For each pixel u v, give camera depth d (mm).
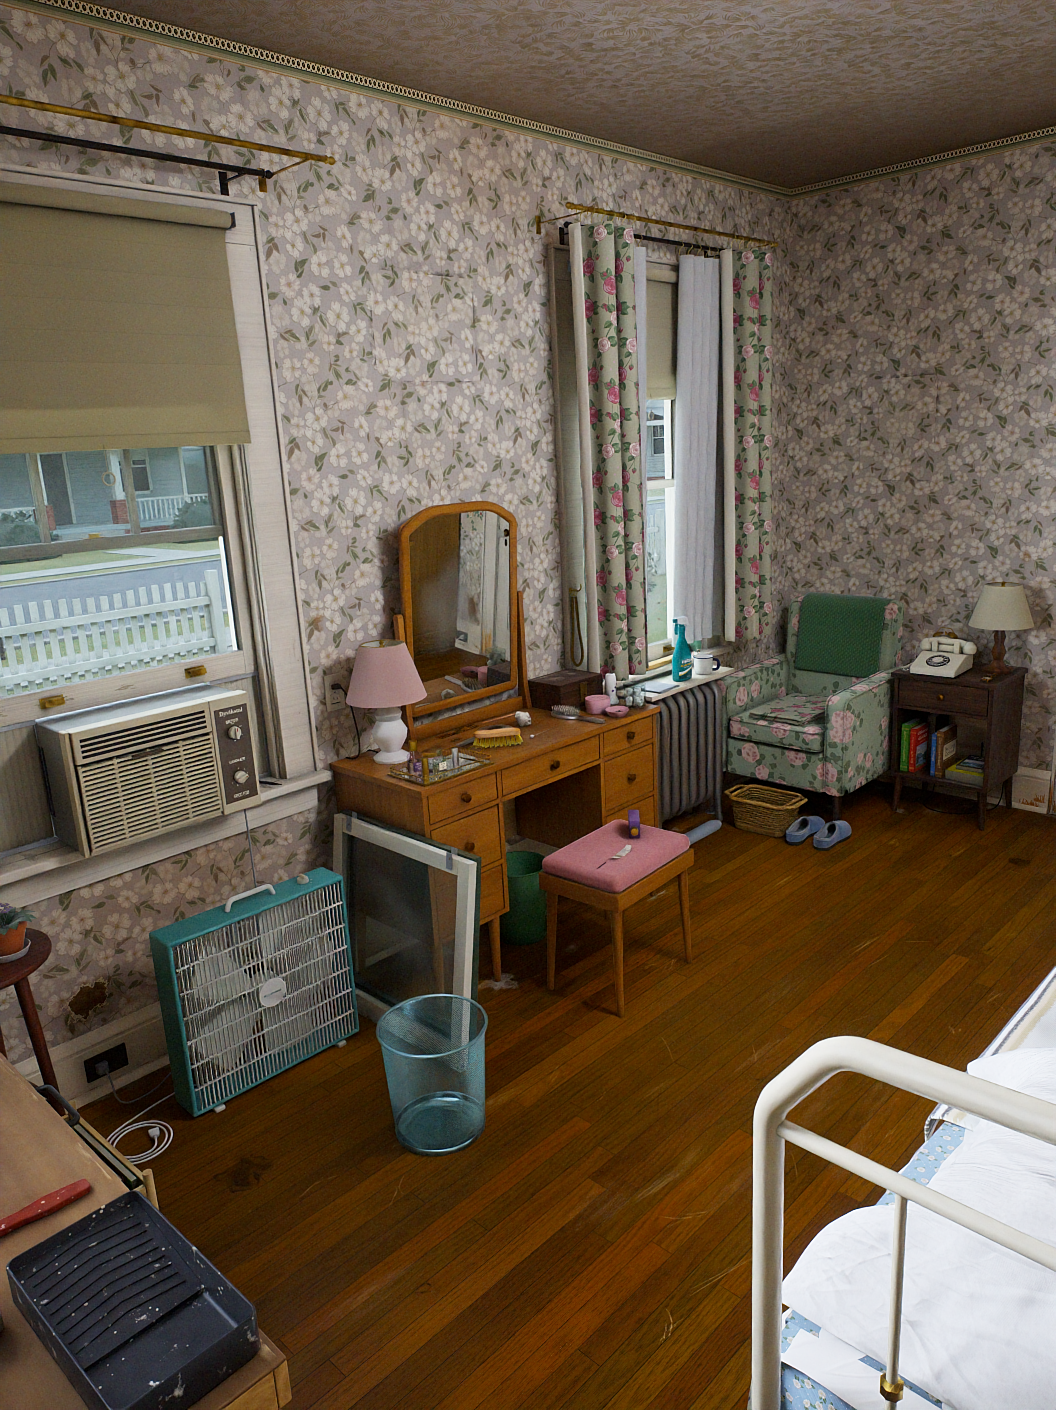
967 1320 1103
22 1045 2604
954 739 4350
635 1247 2137
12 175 2284
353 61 2811
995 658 4203
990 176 3985
